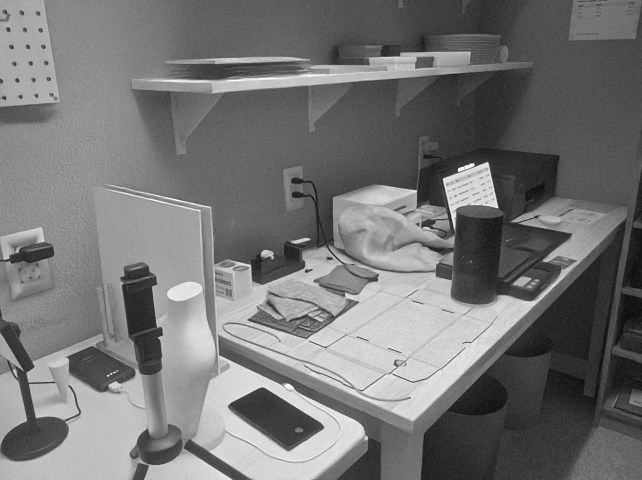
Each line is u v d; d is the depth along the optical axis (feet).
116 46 3.432
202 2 3.852
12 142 3.073
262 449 2.575
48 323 3.431
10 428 2.756
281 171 4.790
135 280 1.932
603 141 6.582
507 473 5.825
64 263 3.438
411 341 3.511
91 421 2.801
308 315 3.753
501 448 6.191
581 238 5.400
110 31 3.385
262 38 4.338
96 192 3.314
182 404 2.503
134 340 1.989
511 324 3.733
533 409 6.426
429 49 5.881
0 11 2.838
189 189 4.069
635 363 6.909
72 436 2.693
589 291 7.131
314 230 5.299
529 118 7.052
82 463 2.514
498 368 6.287
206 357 2.404
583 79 6.548
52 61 3.081
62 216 3.372
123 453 2.574
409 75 4.623
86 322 3.630
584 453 6.099
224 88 3.153
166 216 2.954
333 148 5.286
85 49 3.288
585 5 6.324
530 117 7.041
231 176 4.360
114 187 3.317
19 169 3.129
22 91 2.991
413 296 4.152
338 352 3.395
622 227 6.321
